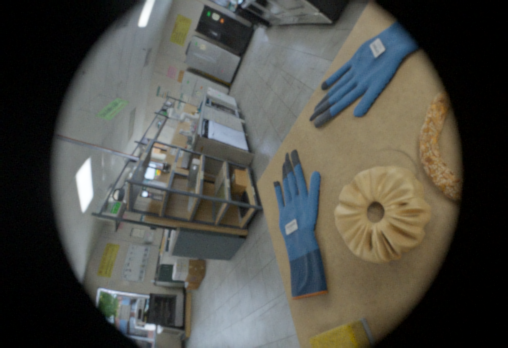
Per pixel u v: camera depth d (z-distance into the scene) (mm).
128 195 1684
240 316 2014
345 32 1572
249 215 2213
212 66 5841
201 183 2014
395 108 209
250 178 2541
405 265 160
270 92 2913
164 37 5620
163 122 3726
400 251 153
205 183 2735
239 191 2542
